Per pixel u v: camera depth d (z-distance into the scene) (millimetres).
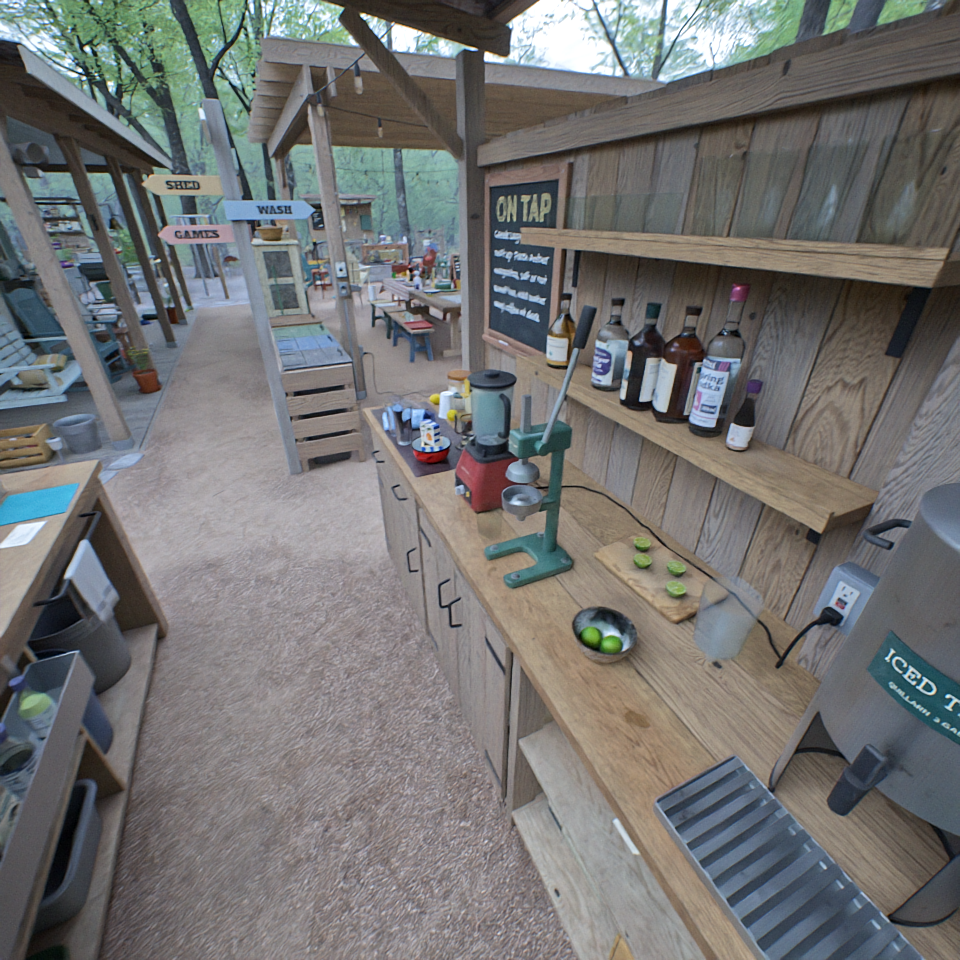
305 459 3633
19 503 1604
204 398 5180
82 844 1294
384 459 2152
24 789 1005
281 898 1396
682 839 713
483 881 1428
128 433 4064
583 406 1696
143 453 4000
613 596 1201
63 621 1933
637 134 1178
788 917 651
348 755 1762
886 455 864
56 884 1344
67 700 1141
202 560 2759
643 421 1130
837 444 937
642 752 856
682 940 947
